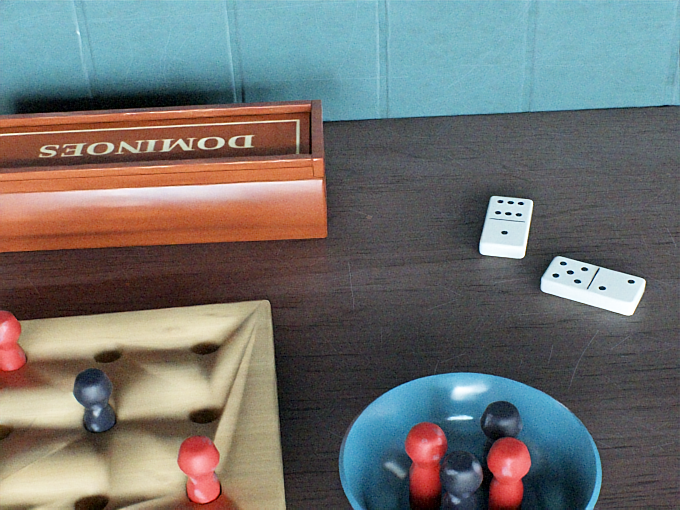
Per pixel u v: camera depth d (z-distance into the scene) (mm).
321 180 574
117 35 668
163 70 683
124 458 439
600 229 590
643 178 629
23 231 591
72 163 586
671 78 690
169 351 491
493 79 688
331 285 561
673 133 670
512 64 682
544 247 579
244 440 444
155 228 591
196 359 486
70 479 430
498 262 570
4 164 589
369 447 438
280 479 427
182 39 670
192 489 416
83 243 596
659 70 686
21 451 444
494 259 572
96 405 442
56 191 577
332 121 705
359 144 677
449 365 507
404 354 515
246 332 500
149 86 689
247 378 474
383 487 435
